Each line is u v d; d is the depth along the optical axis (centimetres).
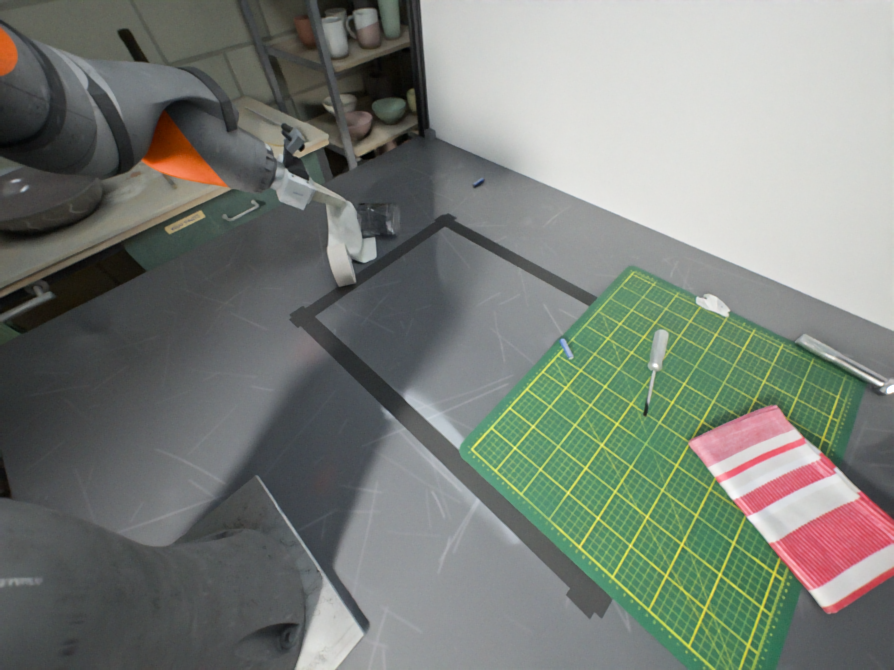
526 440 57.7
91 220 91.6
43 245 86.0
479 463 55.7
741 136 66.5
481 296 77.4
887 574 44.2
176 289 82.3
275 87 140.8
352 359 68.8
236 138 60.1
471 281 80.3
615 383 63.2
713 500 51.4
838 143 58.6
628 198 88.5
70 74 38.0
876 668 40.6
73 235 88.0
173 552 34.8
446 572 47.7
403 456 57.2
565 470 54.6
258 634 38.6
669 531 49.2
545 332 71.0
